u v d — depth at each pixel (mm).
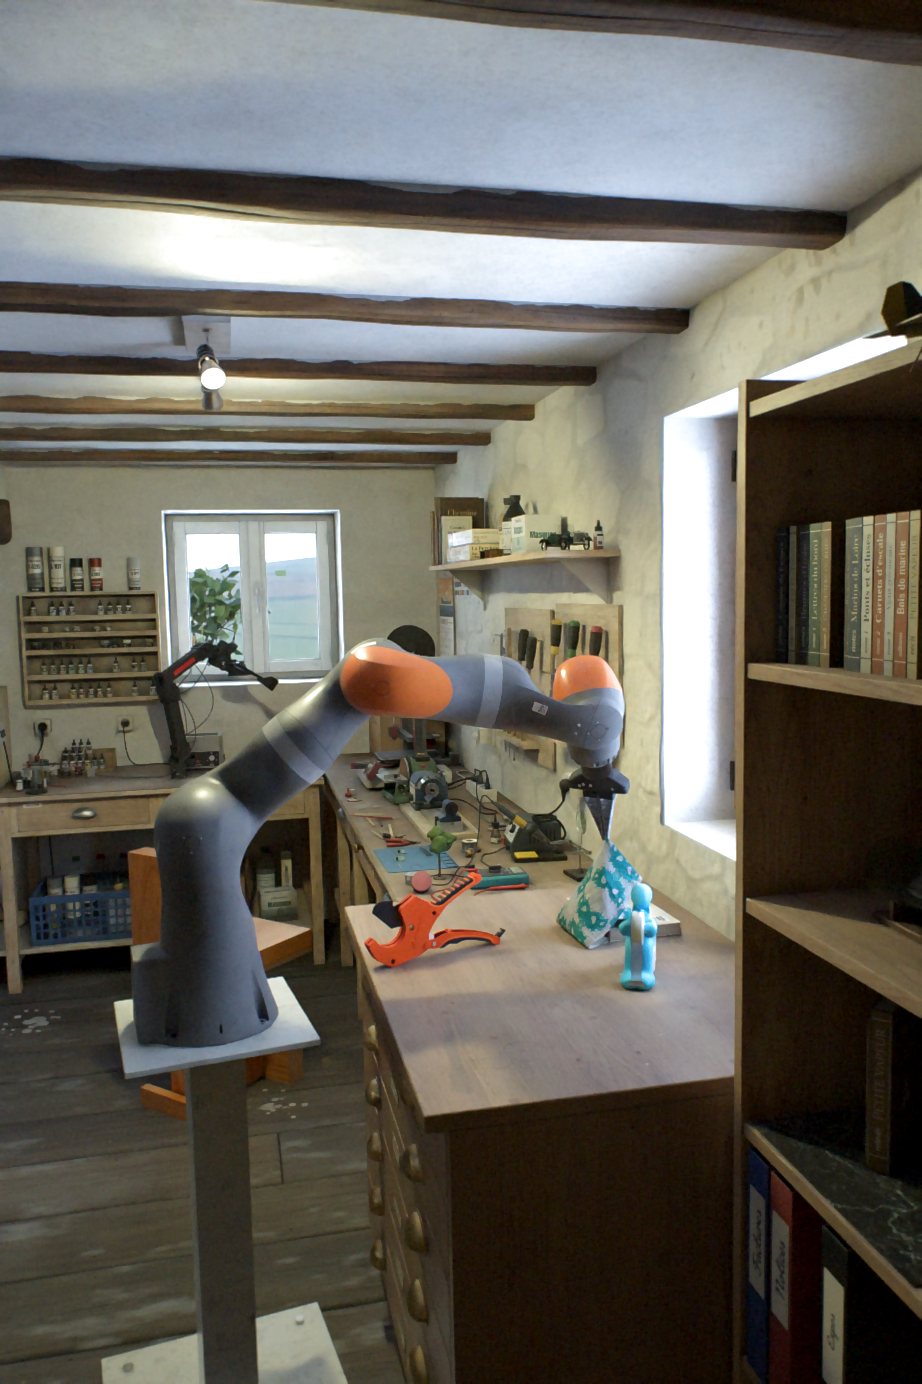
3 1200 2754
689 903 2367
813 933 1281
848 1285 1230
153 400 3105
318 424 3668
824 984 1475
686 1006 1796
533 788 3575
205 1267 1935
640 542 2562
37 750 4718
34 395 3029
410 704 1822
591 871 2146
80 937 4280
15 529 4612
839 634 1291
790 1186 1405
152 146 1376
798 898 1425
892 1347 1253
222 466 4778
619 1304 1532
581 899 2145
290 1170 2871
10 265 1854
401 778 3828
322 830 5033
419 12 1001
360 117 1304
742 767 1418
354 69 1184
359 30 1102
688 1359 1566
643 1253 1533
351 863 4750
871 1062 1323
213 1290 1945
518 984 1912
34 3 1040
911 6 1046
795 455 1390
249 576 5060
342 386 3001
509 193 1548
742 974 1445
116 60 1153
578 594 3035
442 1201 1517
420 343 2499
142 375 2606
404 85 1224
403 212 1520
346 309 2078
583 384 2833
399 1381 2094
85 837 4798
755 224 1637
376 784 4072
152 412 3132
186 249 1787
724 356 2090
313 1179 2830
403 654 1842
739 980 1453
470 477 4248
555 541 2787
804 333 1801
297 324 2300
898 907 1292
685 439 2433
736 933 1456
